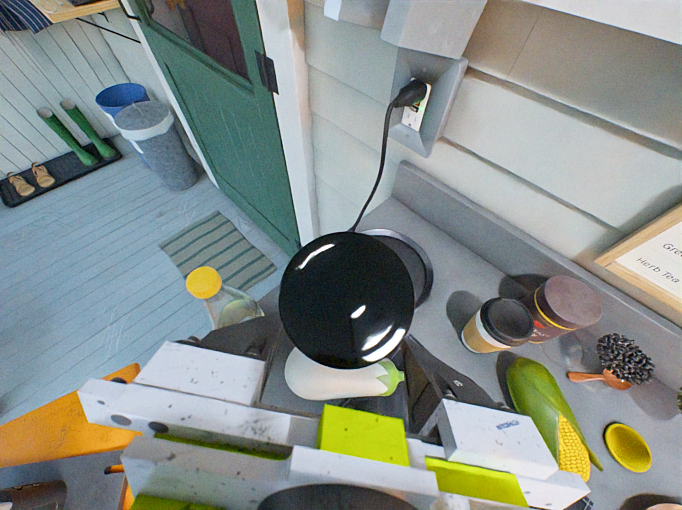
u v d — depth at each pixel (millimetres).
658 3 206
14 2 1406
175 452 81
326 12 480
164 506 88
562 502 116
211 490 85
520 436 113
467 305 472
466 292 484
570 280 386
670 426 380
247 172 1225
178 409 91
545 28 293
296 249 1367
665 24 209
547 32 294
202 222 1697
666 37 212
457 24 346
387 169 602
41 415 371
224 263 1545
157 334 1333
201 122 1275
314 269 169
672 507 322
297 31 527
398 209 585
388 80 466
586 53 282
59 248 1589
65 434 360
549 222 414
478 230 488
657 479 349
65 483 326
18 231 1650
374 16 342
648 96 269
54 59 1688
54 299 1423
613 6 222
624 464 352
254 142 969
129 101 1764
